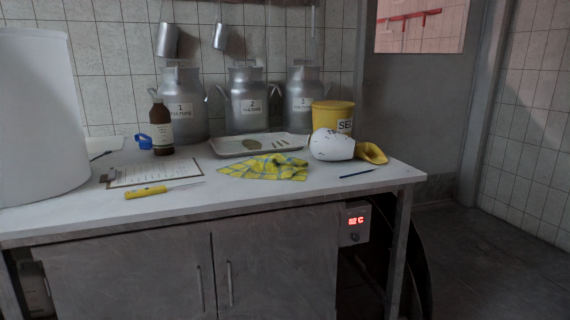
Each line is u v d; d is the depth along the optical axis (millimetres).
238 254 1081
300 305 1234
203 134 1602
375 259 1653
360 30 2000
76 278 933
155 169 1197
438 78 2475
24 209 897
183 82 1501
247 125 1641
